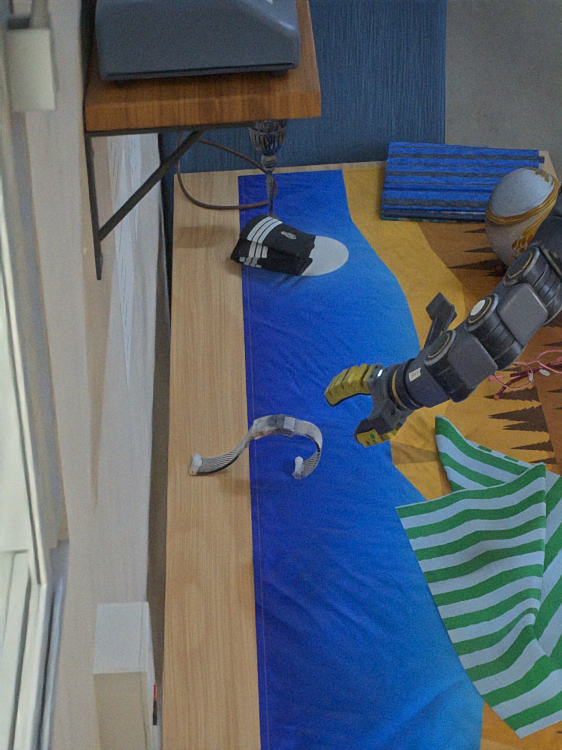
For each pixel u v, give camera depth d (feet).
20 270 3.291
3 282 3.155
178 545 6.397
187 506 6.577
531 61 12.600
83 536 4.111
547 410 6.934
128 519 5.618
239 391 7.161
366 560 6.268
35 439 3.443
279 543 6.370
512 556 6.178
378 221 8.205
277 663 5.871
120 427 5.435
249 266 7.943
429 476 6.637
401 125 8.822
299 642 5.946
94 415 4.537
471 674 5.772
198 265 7.981
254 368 7.283
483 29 12.473
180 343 7.471
